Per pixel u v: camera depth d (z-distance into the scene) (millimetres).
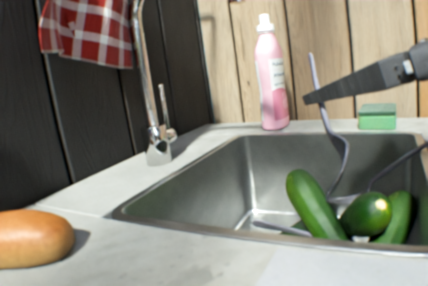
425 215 311
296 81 726
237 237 263
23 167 399
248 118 809
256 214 647
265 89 614
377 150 517
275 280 198
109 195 400
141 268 236
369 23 617
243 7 728
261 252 237
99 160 517
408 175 500
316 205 446
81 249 273
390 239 373
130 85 578
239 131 666
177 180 446
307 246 236
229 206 586
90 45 402
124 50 447
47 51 336
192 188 479
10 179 382
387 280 178
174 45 694
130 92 579
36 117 415
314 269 202
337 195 573
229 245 253
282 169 608
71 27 391
